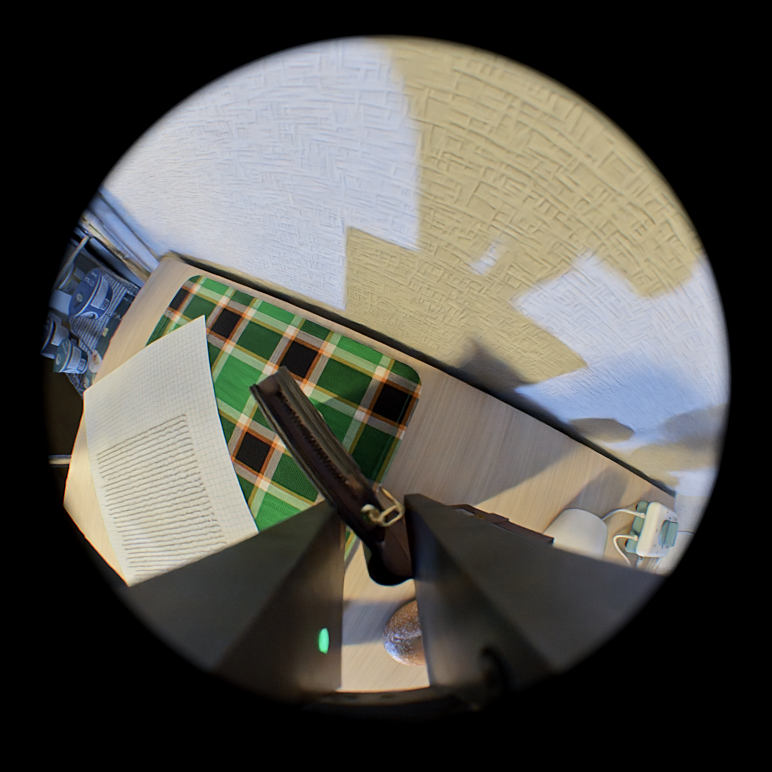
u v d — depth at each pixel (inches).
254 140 2.31
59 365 8.52
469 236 3.17
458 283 4.30
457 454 6.94
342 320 8.26
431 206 2.93
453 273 4.11
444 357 7.63
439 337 6.60
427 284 4.74
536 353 5.08
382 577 2.74
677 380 2.71
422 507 2.61
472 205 2.63
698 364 2.05
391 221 3.51
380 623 5.30
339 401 6.74
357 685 4.30
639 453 6.53
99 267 13.79
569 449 7.46
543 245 2.63
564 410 6.93
